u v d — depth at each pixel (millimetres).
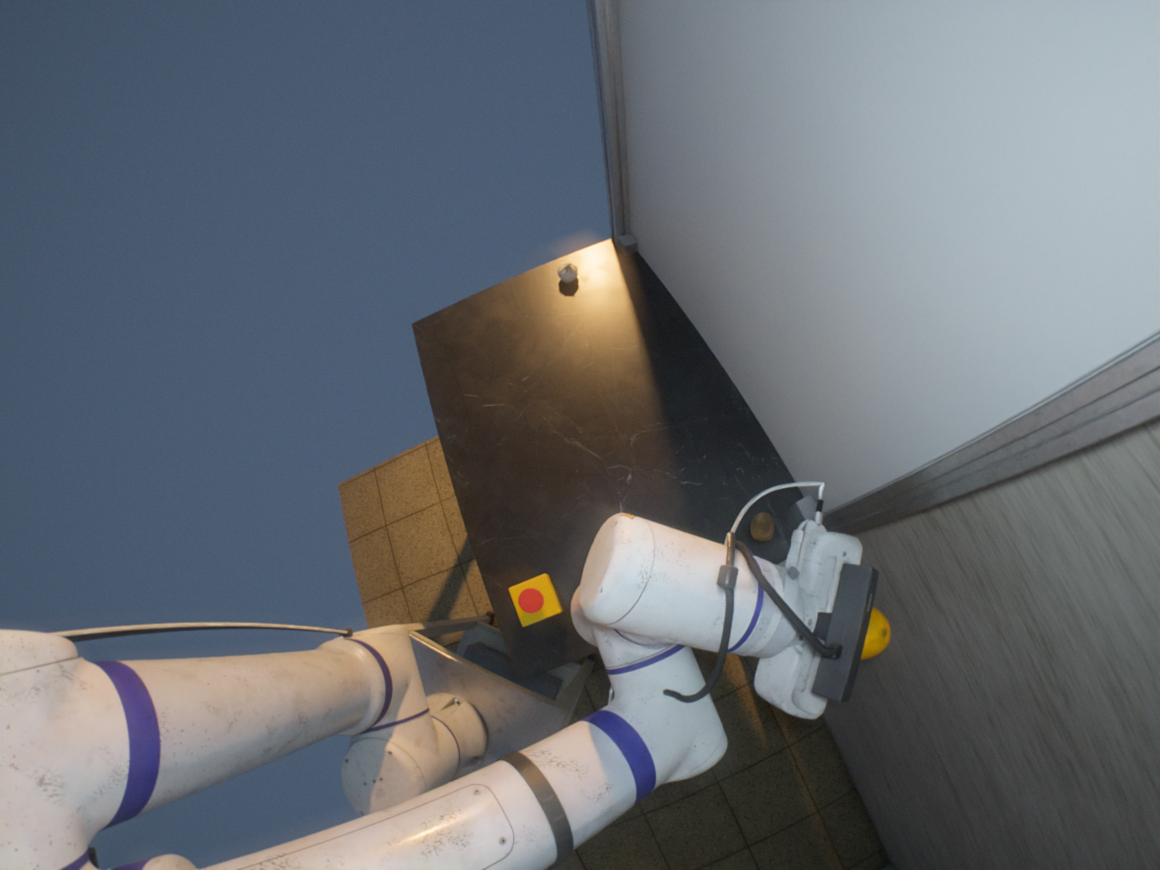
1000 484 339
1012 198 176
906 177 247
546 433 780
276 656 384
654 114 553
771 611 303
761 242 485
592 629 419
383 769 496
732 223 525
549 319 888
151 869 115
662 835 1083
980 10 130
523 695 768
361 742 518
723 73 370
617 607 288
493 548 706
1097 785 234
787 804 1060
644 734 313
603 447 753
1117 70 89
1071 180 137
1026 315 201
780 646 308
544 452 765
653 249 844
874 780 875
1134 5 69
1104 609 233
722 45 344
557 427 782
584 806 248
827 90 268
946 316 272
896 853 822
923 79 189
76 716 137
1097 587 239
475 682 789
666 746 312
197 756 208
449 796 232
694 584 295
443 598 1545
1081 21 91
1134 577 201
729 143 436
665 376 793
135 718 174
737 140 419
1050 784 301
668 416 759
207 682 256
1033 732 330
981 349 249
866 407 425
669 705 348
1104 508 224
